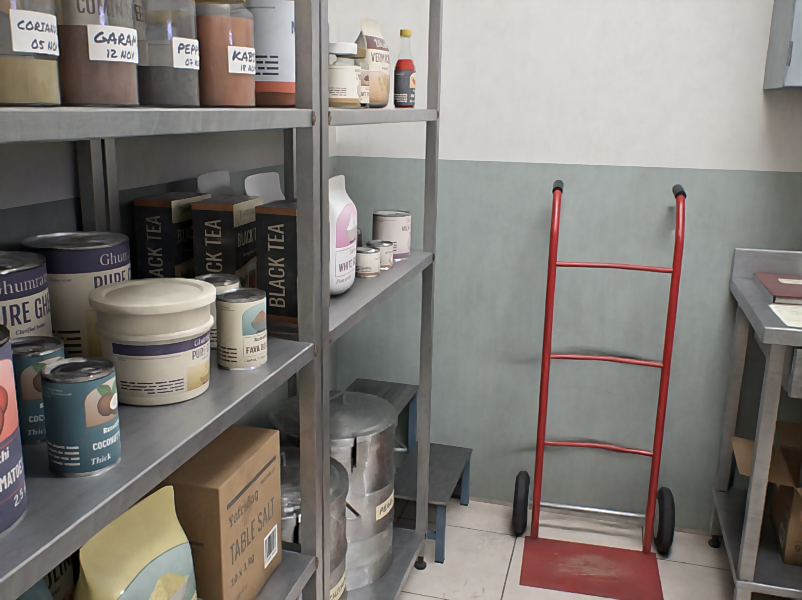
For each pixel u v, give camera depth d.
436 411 2.752
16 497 0.723
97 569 0.936
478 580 2.314
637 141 2.369
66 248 1.131
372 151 2.601
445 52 2.464
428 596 2.234
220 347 1.159
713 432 2.506
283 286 1.398
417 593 2.247
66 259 1.135
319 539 1.404
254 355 1.158
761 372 2.424
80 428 0.810
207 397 1.050
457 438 2.754
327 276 1.333
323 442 1.386
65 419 0.805
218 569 1.146
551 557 2.425
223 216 1.407
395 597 2.025
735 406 2.390
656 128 2.347
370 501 2.010
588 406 2.598
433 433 2.774
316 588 1.413
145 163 1.572
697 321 2.441
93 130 0.710
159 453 0.881
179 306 0.987
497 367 2.654
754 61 2.235
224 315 1.140
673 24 2.270
